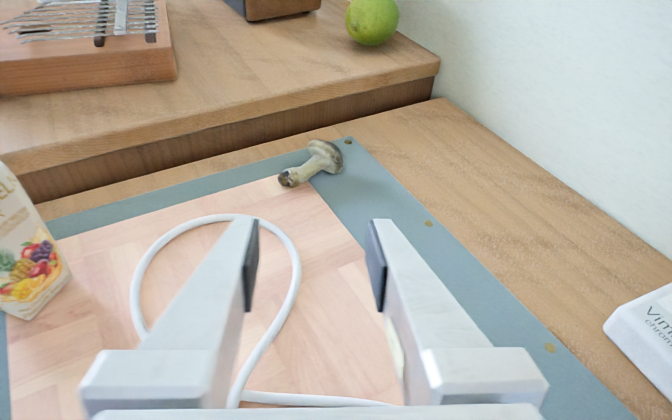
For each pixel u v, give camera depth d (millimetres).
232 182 377
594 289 318
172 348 89
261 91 418
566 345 283
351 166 403
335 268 314
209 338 93
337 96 456
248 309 132
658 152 331
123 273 300
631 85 333
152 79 417
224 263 122
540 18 381
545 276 325
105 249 314
